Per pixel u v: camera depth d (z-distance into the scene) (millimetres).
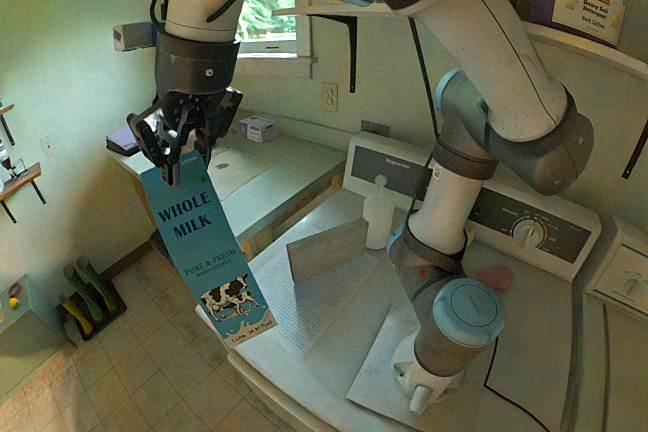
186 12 155
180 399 1079
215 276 314
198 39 173
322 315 513
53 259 1230
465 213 311
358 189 832
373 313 515
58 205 1189
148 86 1423
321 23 826
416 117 831
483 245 652
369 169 786
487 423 330
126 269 1725
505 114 153
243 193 845
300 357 445
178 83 191
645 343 355
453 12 102
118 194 1524
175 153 251
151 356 1241
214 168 981
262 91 1172
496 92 139
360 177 813
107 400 997
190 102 227
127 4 1064
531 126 147
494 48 112
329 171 956
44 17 732
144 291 1585
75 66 999
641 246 398
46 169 1067
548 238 547
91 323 1328
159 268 1750
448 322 270
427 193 334
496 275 547
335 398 388
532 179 178
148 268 1744
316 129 1088
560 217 516
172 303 1530
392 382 398
